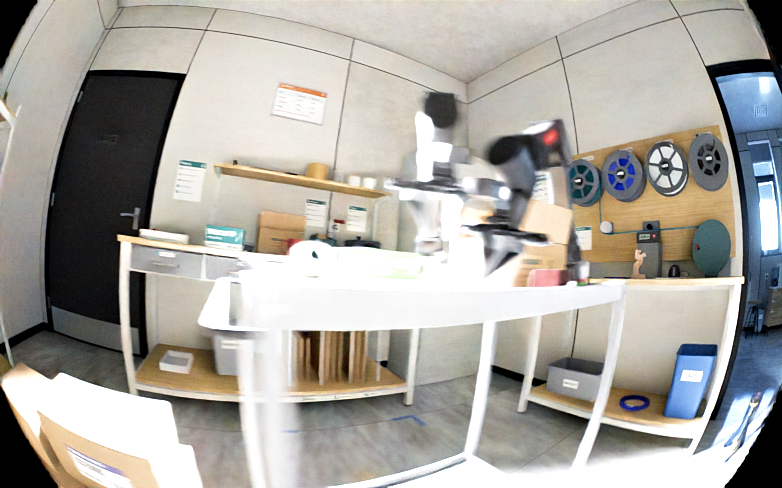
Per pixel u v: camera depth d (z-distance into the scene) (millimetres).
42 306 1050
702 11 698
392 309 275
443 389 2033
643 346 1327
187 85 1831
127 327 1023
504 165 434
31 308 859
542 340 2052
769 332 978
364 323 261
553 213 606
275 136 2182
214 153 1951
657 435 852
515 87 2546
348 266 565
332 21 2296
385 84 2674
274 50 2180
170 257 1179
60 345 1016
